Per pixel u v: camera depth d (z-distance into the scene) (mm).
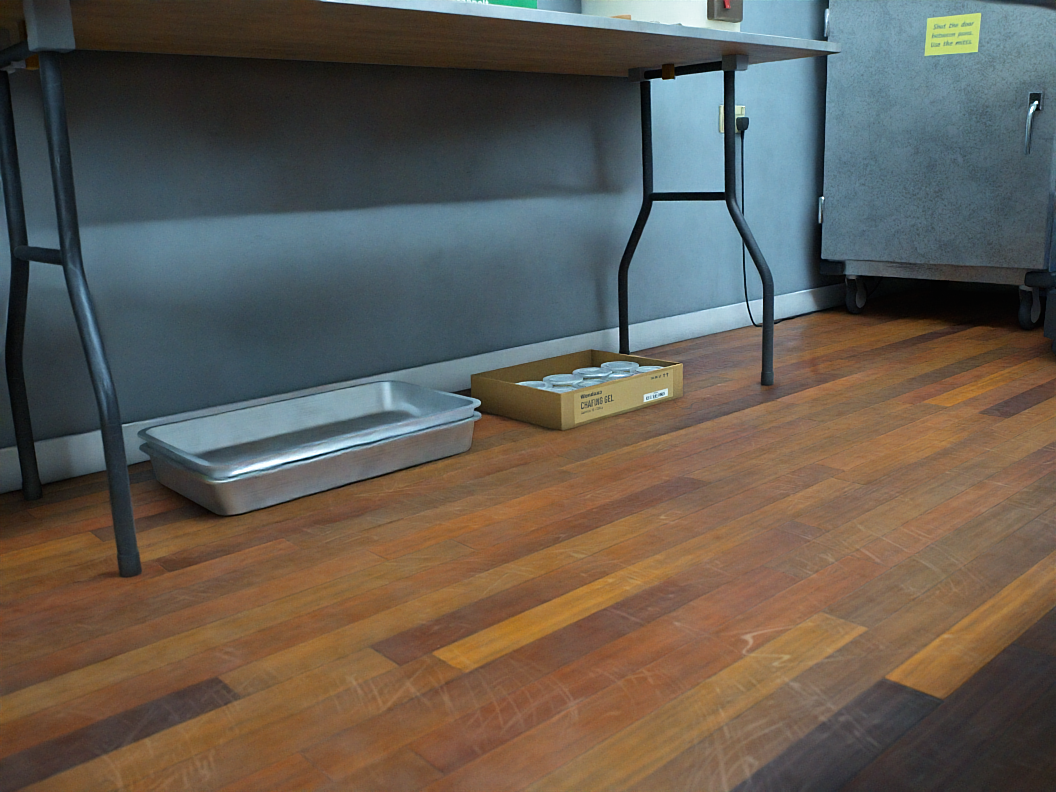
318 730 881
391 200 2049
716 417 1915
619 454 1693
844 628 1034
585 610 1100
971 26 2595
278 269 1896
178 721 904
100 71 1622
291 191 1890
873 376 2221
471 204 2195
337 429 1825
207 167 1770
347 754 842
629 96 2489
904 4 2720
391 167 2037
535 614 1095
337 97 1928
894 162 2826
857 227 2950
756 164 2899
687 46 1877
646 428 1854
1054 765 789
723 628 1045
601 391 1916
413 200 2087
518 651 1012
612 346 2564
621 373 2055
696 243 2761
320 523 1410
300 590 1183
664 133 2601
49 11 1151
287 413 1807
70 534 1403
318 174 1924
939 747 819
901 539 1269
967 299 3345
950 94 2670
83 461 1684
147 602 1164
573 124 2371
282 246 1895
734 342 2707
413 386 1887
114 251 1681
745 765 806
